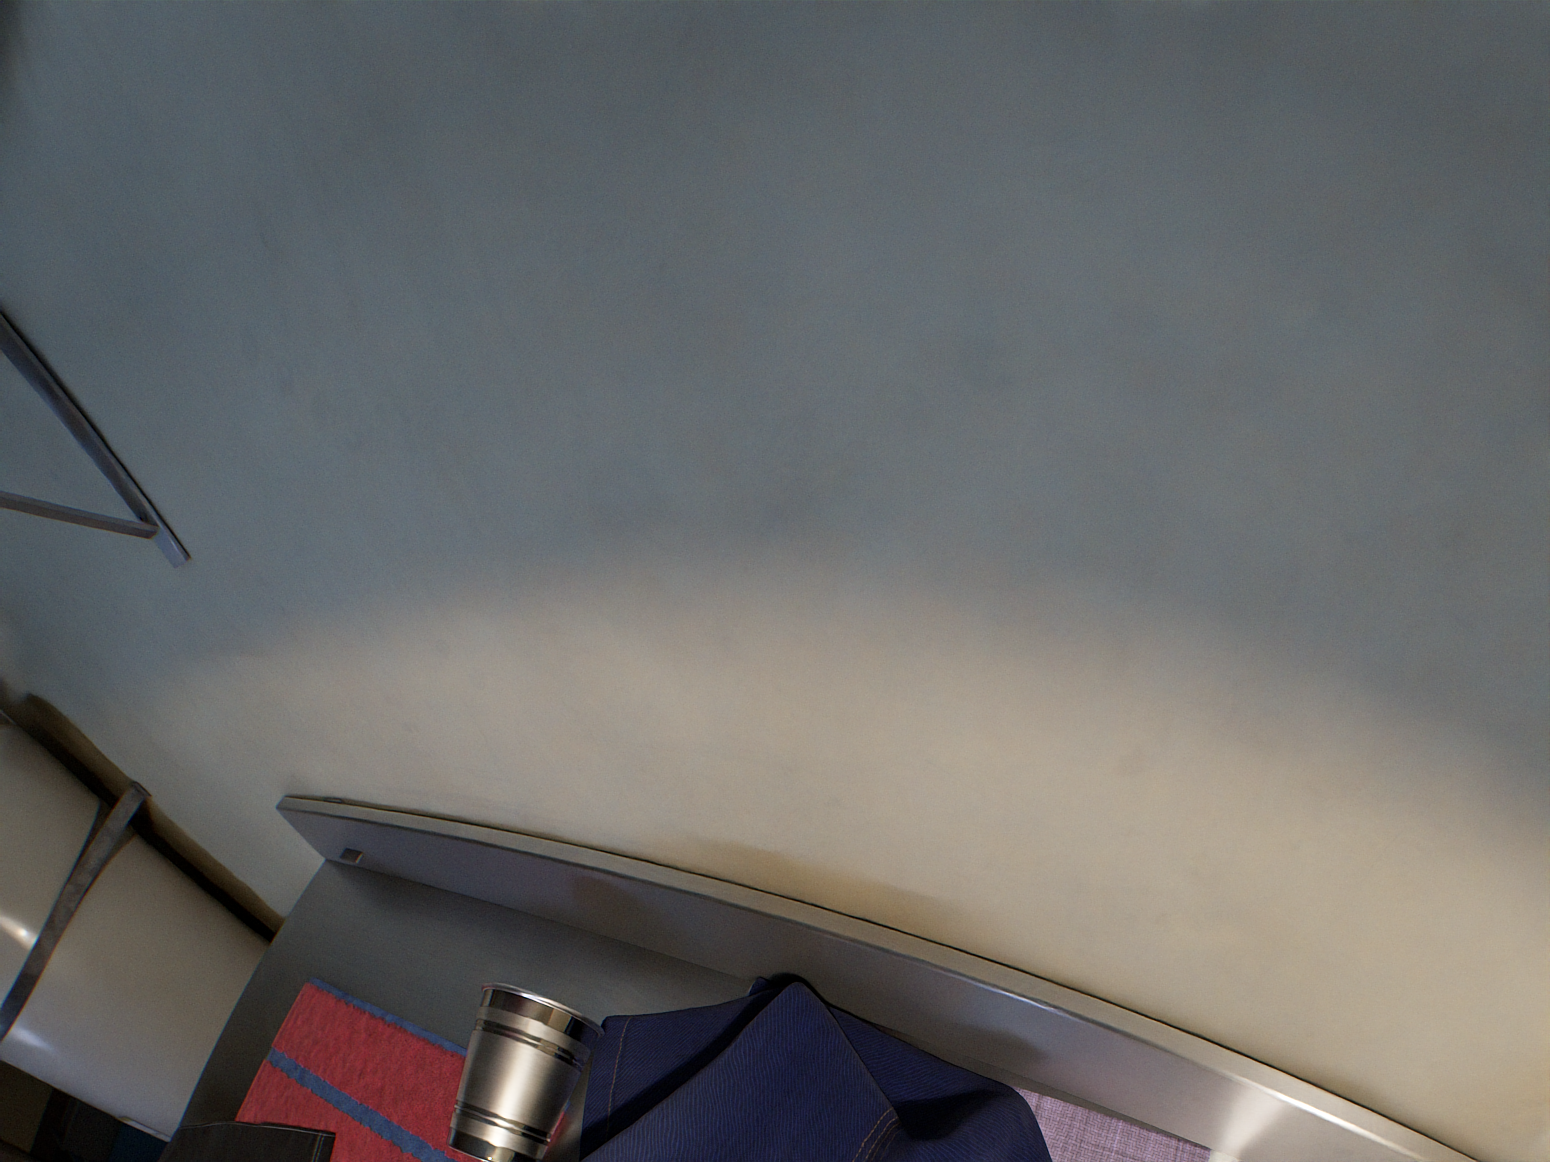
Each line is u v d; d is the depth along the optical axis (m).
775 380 0.099
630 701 0.229
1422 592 0.096
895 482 0.123
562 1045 0.337
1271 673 0.136
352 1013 0.413
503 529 0.153
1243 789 0.174
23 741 0.319
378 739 0.298
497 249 0.054
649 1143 0.335
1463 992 0.197
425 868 0.415
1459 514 0.075
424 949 0.429
